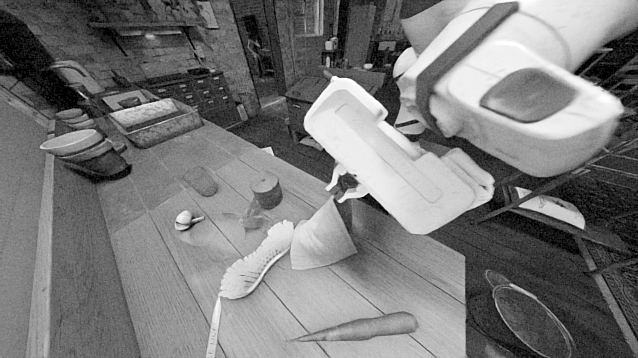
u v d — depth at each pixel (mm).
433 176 136
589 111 58
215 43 2301
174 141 805
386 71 5813
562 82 64
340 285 329
